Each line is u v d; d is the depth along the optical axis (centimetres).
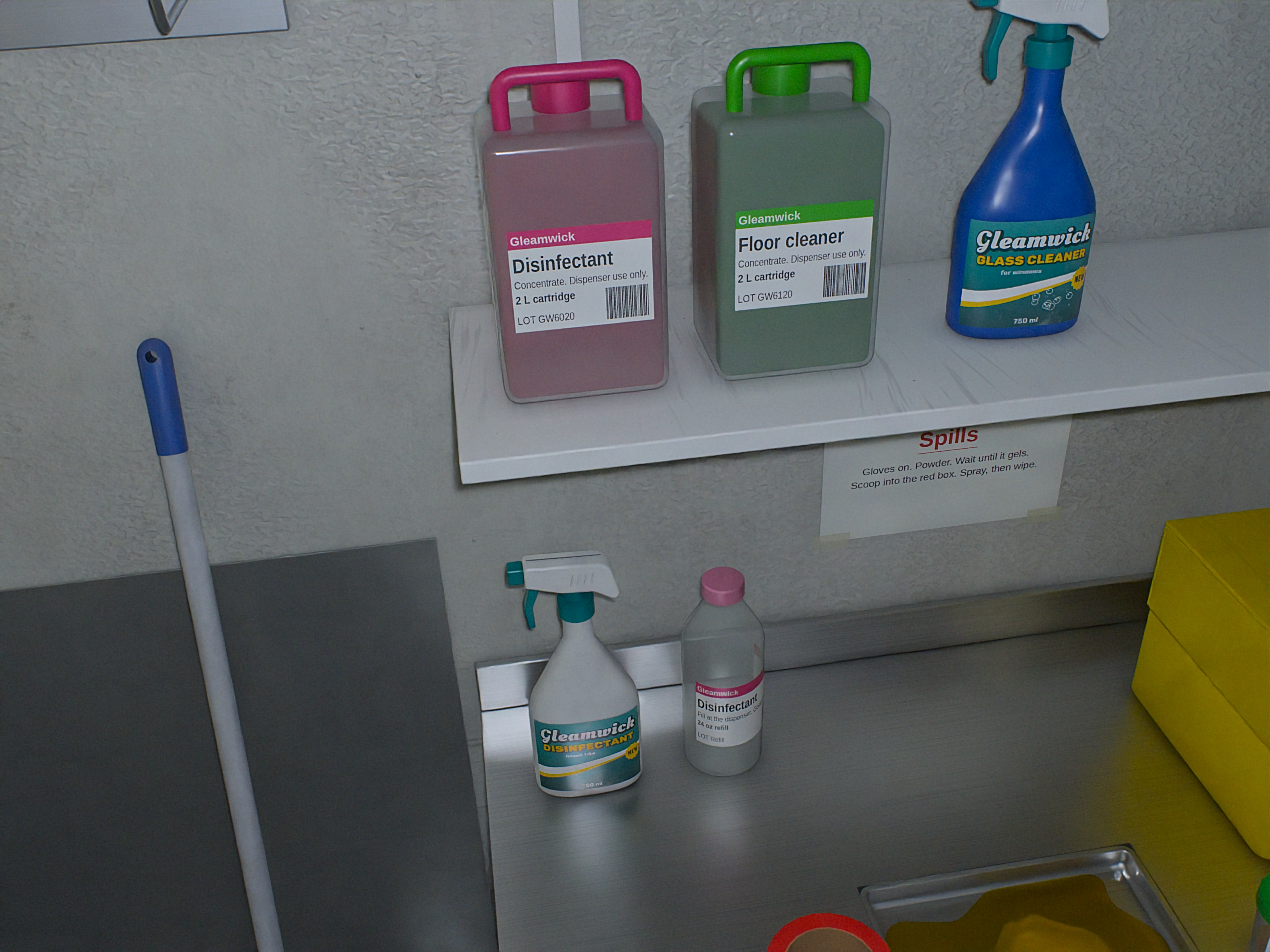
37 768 125.0
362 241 102.0
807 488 122.8
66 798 127.7
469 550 120.1
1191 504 132.3
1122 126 107.7
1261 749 106.6
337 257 102.3
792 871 110.1
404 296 105.1
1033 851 111.0
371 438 111.8
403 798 135.6
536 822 116.0
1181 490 131.0
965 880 109.5
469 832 140.1
